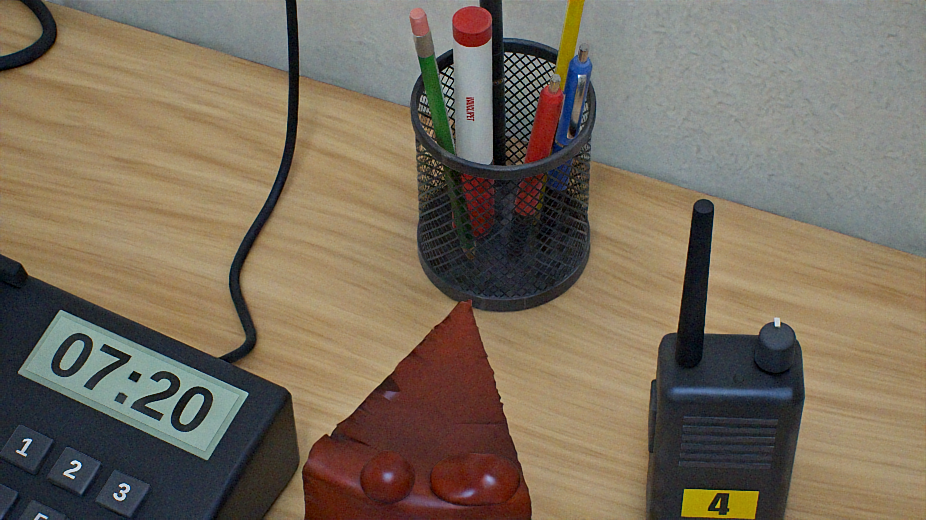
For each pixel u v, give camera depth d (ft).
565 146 3.071
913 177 3.281
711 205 2.494
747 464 2.777
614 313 3.233
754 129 3.343
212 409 2.894
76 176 3.435
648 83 3.362
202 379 2.919
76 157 3.462
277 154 3.459
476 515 2.578
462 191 3.140
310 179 3.422
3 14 3.684
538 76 3.205
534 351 3.189
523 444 3.079
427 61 2.898
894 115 3.203
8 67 3.584
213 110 3.526
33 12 3.686
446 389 2.691
